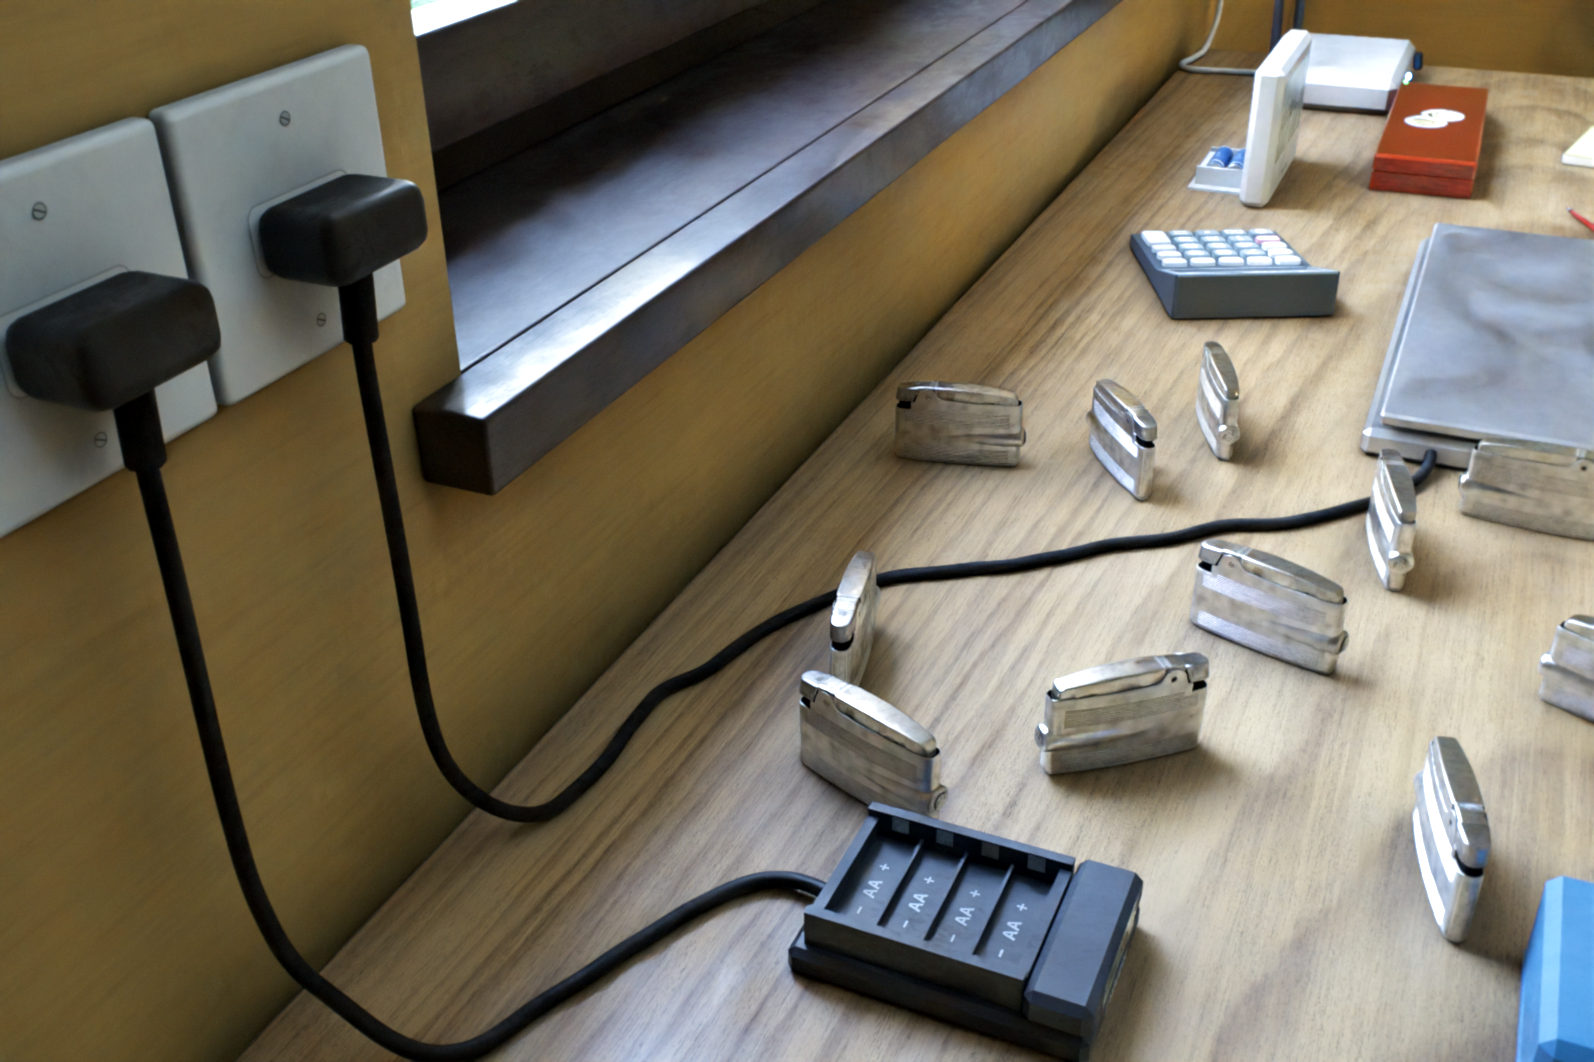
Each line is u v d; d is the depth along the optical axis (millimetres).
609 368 589
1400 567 702
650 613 731
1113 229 1150
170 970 474
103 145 381
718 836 576
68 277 379
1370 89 1391
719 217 695
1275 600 655
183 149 404
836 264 860
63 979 435
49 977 430
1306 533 760
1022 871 534
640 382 678
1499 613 696
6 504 375
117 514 420
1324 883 548
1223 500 790
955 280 1066
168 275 408
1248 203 1187
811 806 590
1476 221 1151
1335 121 1390
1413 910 536
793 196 720
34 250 369
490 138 762
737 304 753
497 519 594
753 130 817
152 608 438
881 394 908
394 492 487
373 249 435
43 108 374
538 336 580
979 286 1055
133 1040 466
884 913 517
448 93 667
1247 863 558
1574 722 626
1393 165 1204
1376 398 858
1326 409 880
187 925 478
